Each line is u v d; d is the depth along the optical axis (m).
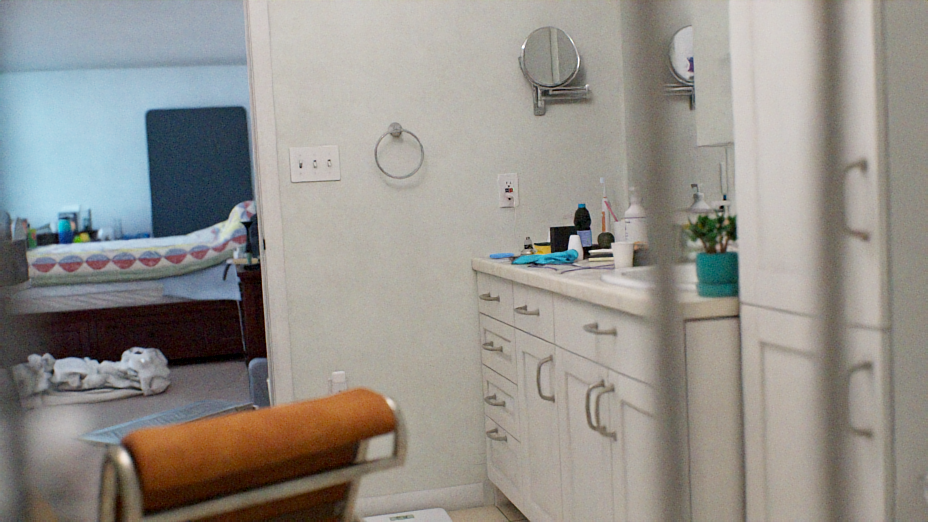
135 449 1.378
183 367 6.506
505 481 3.138
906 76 1.452
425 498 3.305
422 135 3.240
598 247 3.200
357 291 3.219
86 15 6.785
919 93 1.459
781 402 1.754
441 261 3.281
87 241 8.672
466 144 3.277
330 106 3.162
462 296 3.306
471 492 3.343
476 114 3.280
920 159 1.466
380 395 1.618
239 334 6.562
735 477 1.902
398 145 3.222
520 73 3.308
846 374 0.476
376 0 3.177
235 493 1.463
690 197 2.930
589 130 3.379
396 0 3.192
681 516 0.455
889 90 1.446
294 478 1.524
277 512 1.688
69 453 0.369
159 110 9.463
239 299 6.519
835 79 0.465
